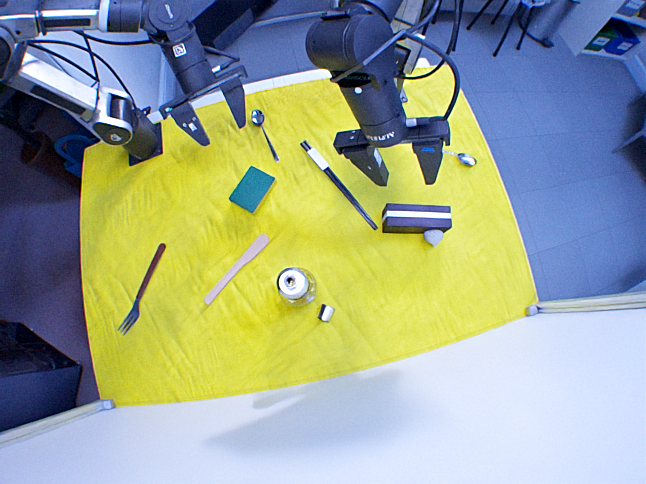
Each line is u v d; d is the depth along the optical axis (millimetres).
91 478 189
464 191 595
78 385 1133
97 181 595
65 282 1235
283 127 619
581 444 122
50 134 1416
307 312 545
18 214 1307
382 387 391
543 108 1468
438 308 548
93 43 716
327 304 548
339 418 309
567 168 1389
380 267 562
